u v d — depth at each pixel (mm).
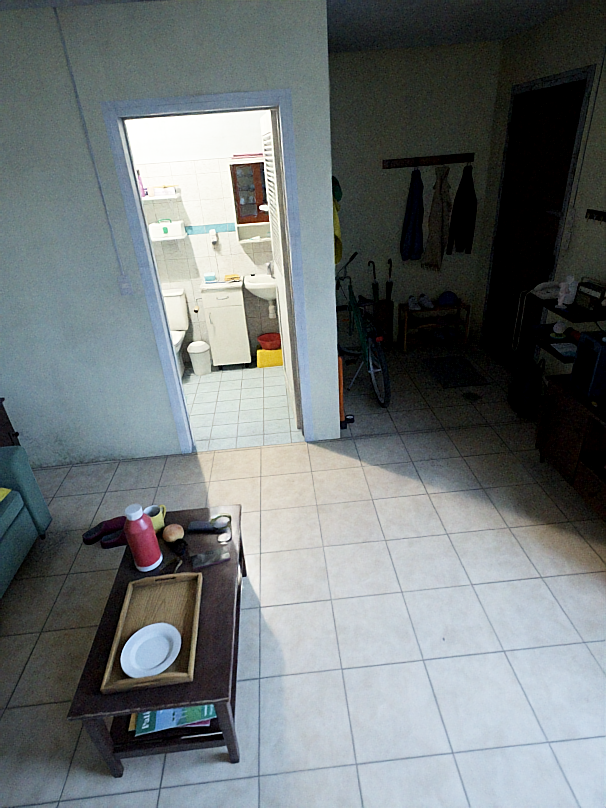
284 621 2086
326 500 2776
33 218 2534
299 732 1689
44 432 3160
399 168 4087
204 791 1554
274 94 2343
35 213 2524
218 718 1473
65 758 1670
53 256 2633
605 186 2735
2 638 2112
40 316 2787
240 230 4221
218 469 3124
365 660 1904
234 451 3299
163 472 3136
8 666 1992
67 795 1573
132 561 1896
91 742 1709
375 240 4362
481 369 4181
